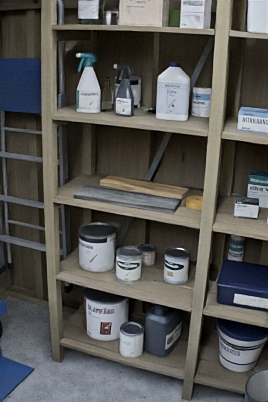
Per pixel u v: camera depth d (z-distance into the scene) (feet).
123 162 7.387
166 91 5.612
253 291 5.799
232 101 6.086
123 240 7.841
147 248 7.021
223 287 5.915
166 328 6.564
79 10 5.517
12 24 7.333
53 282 6.672
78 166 7.710
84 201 6.126
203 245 5.616
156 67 6.632
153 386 6.767
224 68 4.870
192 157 6.945
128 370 7.100
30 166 7.785
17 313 8.424
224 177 6.458
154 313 6.655
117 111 5.840
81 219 8.017
